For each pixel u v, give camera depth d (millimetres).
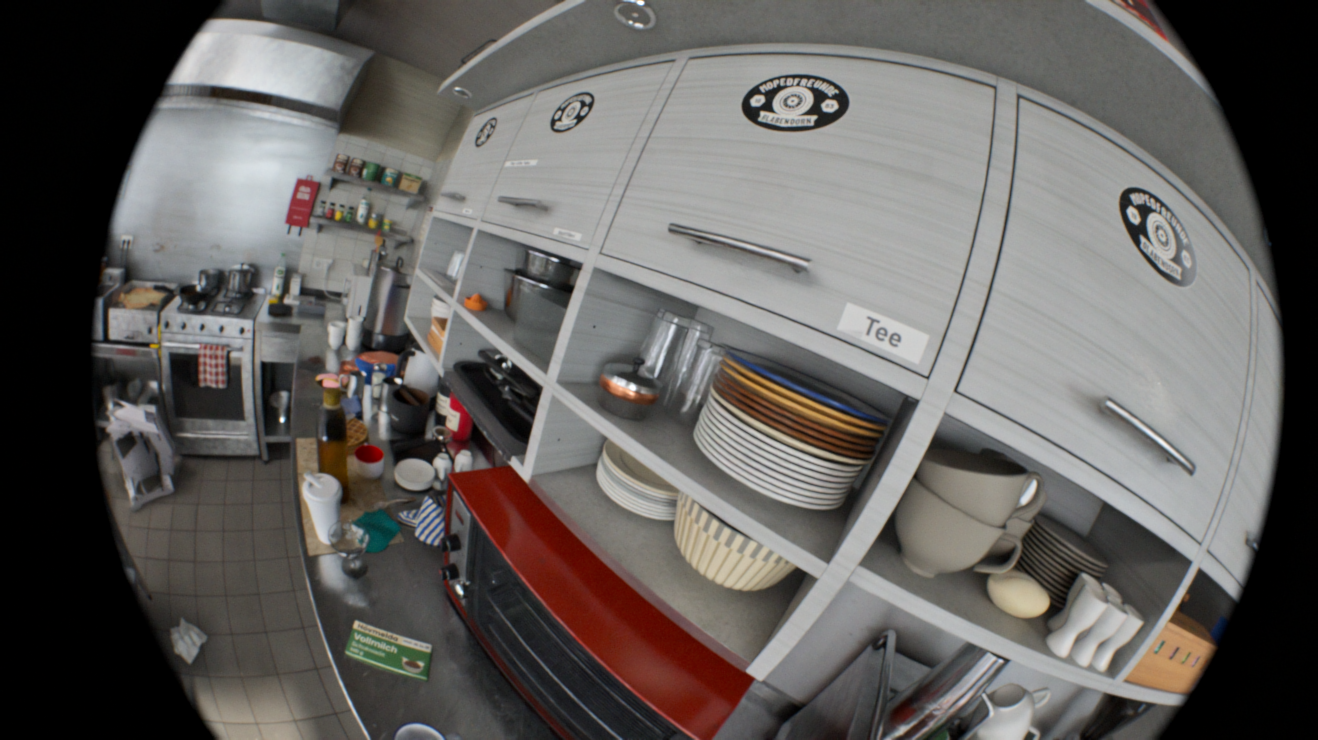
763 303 349
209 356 673
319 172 1249
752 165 358
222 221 739
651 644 372
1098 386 175
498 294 810
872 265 293
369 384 1107
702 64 399
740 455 387
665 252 413
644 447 417
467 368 783
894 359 282
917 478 313
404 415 963
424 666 379
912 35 224
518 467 555
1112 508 266
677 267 403
